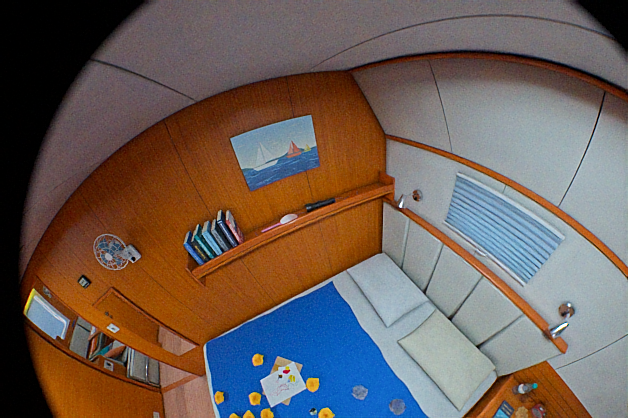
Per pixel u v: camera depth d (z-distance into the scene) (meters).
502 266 0.758
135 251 0.574
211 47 0.127
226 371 1.080
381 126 0.992
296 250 1.294
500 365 0.948
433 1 0.088
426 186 1.010
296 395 1.002
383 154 1.148
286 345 1.233
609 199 0.223
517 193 0.571
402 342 1.139
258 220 0.987
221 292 1.121
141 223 0.552
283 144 0.780
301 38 0.214
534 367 0.744
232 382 1.030
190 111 0.437
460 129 0.568
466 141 0.599
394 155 1.098
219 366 1.100
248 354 1.180
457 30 0.160
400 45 0.298
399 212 1.283
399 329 1.281
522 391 0.767
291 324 1.344
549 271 0.561
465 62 0.299
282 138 0.756
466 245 0.952
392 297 1.313
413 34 0.217
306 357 1.174
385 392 1.002
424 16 0.134
